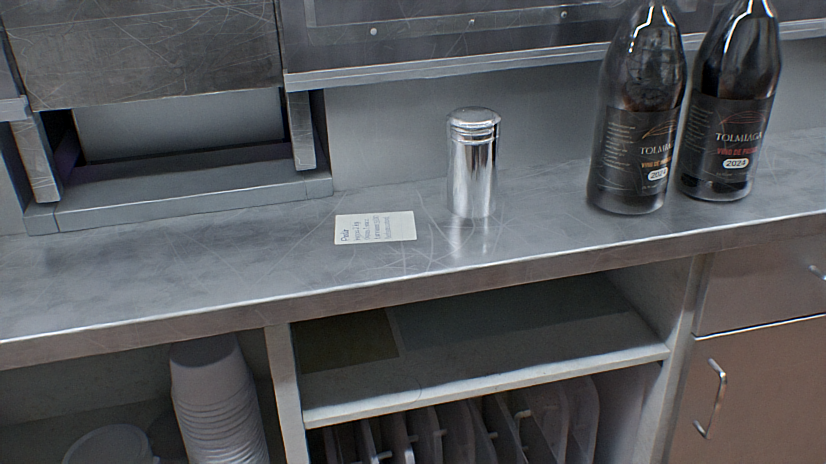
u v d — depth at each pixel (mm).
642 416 1178
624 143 874
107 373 1225
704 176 937
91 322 759
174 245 893
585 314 1139
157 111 1040
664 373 1086
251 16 861
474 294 1195
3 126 892
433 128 996
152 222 946
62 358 761
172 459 1152
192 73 878
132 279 828
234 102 1060
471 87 978
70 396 1231
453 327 1119
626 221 914
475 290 851
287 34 861
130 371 1234
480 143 875
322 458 1455
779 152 1083
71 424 1225
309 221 937
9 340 738
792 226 924
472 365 1041
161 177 997
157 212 946
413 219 933
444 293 842
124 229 932
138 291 807
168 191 959
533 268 855
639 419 1191
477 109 906
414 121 983
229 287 809
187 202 949
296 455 973
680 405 1089
